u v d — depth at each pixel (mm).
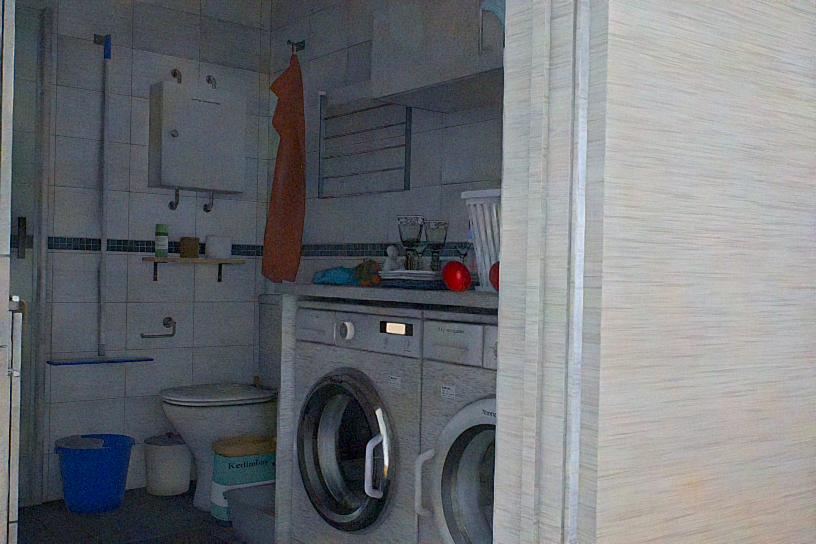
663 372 1298
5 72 1427
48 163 3228
